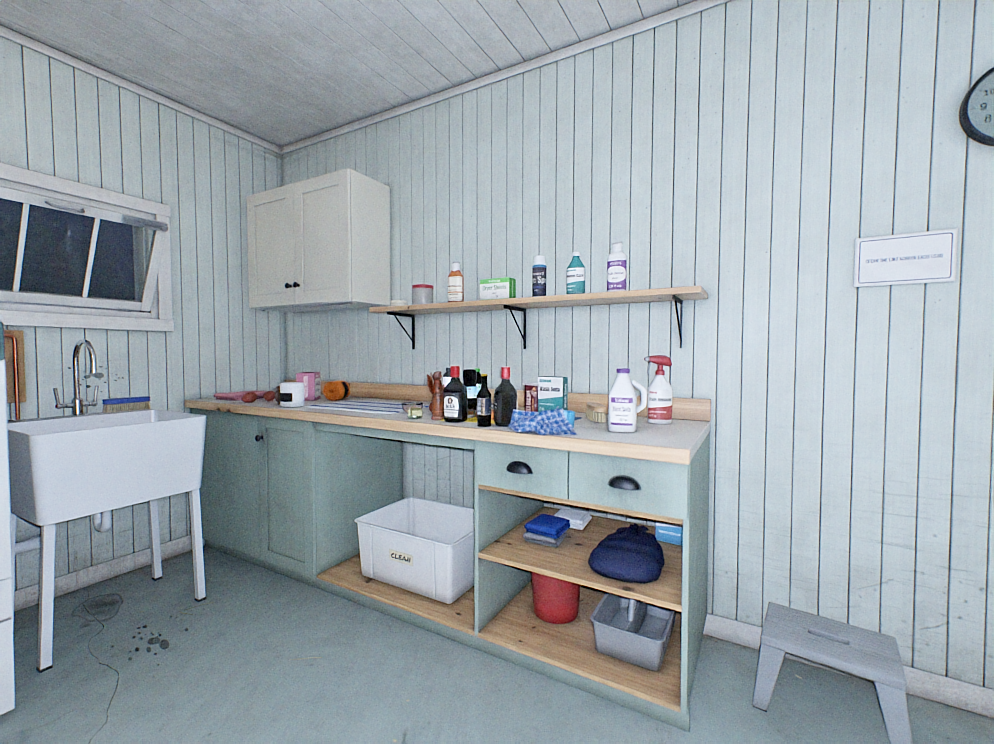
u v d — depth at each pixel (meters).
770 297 1.769
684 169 1.907
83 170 2.276
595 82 2.080
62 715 1.504
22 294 2.087
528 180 2.262
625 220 2.033
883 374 1.609
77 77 2.253
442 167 2.518
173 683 1.643
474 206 2.423
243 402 2.554
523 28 2.014
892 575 1.616
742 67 1.792
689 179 1.898
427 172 2.570
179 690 1.609
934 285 1.537
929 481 1.559
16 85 2.075
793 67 1.711
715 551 1.895
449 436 1.736
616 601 1.892
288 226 2.688
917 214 1.552
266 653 1.801
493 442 1.671
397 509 2.439
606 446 1.433
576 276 1.968
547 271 2.227
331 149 2.947
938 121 1.521
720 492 1.878
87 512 1.794
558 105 2.172
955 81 1.499
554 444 1.521
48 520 1.699
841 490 1.679
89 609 2.116
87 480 1.785
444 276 2.536
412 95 2.535
